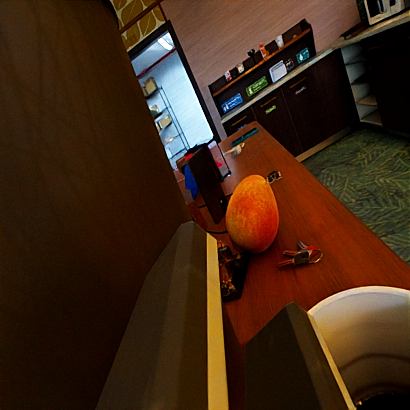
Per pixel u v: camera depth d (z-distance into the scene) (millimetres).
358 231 378
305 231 449
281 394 56
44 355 109
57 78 100
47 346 109
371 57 2410
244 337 337
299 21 3435
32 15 93
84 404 121
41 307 104
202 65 3643
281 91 3174
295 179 644
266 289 387
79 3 111
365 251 342
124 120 126
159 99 7415
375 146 2703
